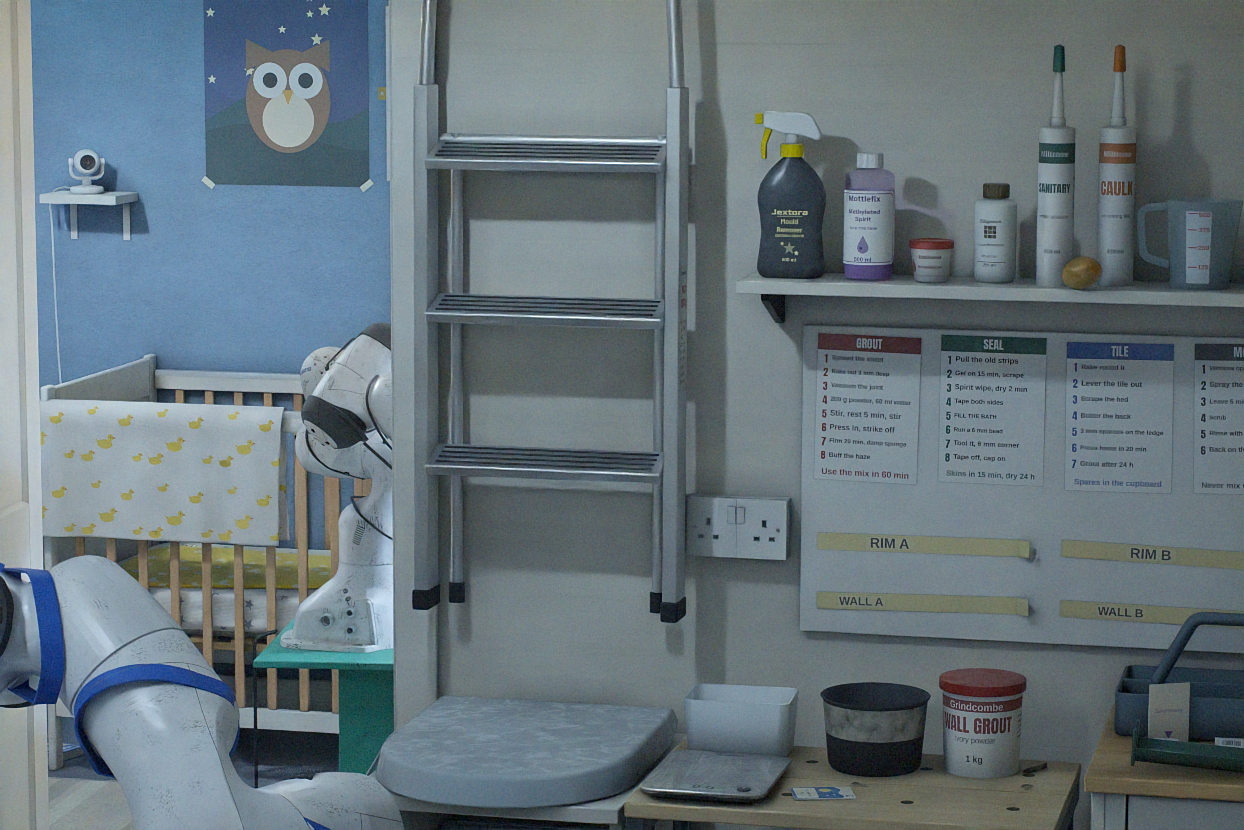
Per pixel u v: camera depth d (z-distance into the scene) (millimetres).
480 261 4633
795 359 4542
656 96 4539
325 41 7655
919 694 4381
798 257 4416
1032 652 4518
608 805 4233
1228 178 4366
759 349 4553
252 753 7524
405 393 4670
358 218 7696
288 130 7707
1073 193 4318
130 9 7762
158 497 7180
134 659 2471
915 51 4443
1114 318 4428
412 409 4671
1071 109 4403
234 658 7892
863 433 4520
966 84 4433
